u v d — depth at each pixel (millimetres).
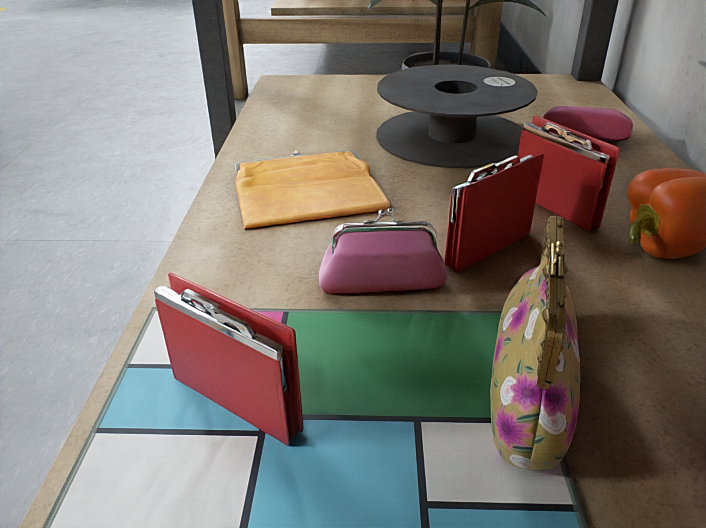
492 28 1496
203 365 388
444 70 820
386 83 775
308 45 2087
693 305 490
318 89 968
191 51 2041
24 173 1248
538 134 604
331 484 351
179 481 355
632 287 512
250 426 388
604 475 357
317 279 528
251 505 341
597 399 407
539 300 356
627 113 859
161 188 1182
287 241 582
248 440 379
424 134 796
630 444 375
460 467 360
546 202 623
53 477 361
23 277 933
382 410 398
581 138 562
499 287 514
